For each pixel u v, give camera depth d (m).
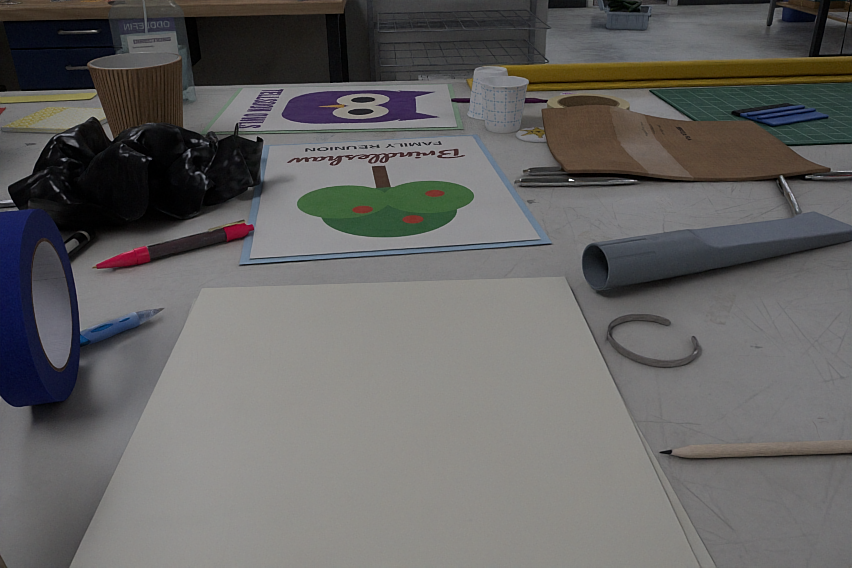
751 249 0.608
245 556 0.341
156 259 0.647
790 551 0.352
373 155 0.894
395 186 0.797
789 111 1.014
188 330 0.520
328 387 0.457
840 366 0.488
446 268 0.624
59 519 0.376
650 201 0.754
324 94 1.175
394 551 0.342
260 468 0.393
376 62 3.162
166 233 0.698
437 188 0.790
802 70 1.218
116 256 0.628
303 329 0.519
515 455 0.400
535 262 0.632
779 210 0.728
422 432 0.418
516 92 0.949
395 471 0.390
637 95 1.150
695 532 0.356
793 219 0.656
